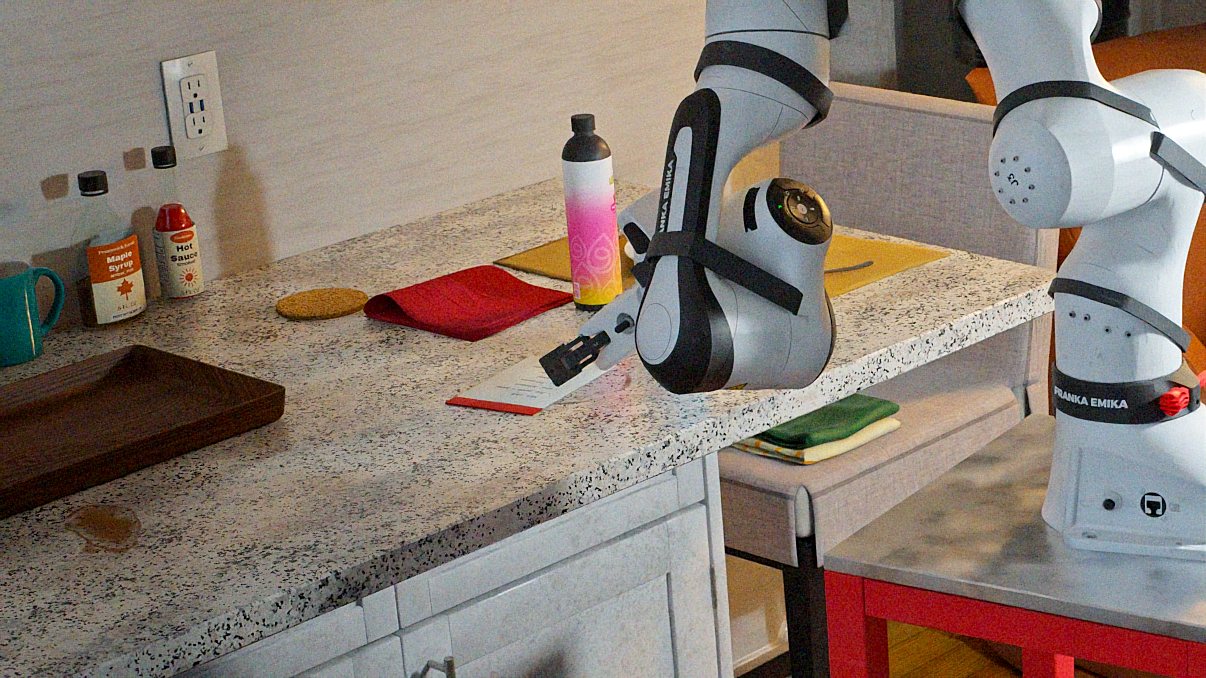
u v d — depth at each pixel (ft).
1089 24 7.687
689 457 8.706
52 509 8.225
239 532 8.000
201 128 10.196
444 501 8.169
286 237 10.614
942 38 17.933
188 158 10.186
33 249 9.788
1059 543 7.933
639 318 7.819
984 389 11.434
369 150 10.835
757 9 7.866
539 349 9.463
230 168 10.356
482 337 9.588
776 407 8.972
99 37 9.823
